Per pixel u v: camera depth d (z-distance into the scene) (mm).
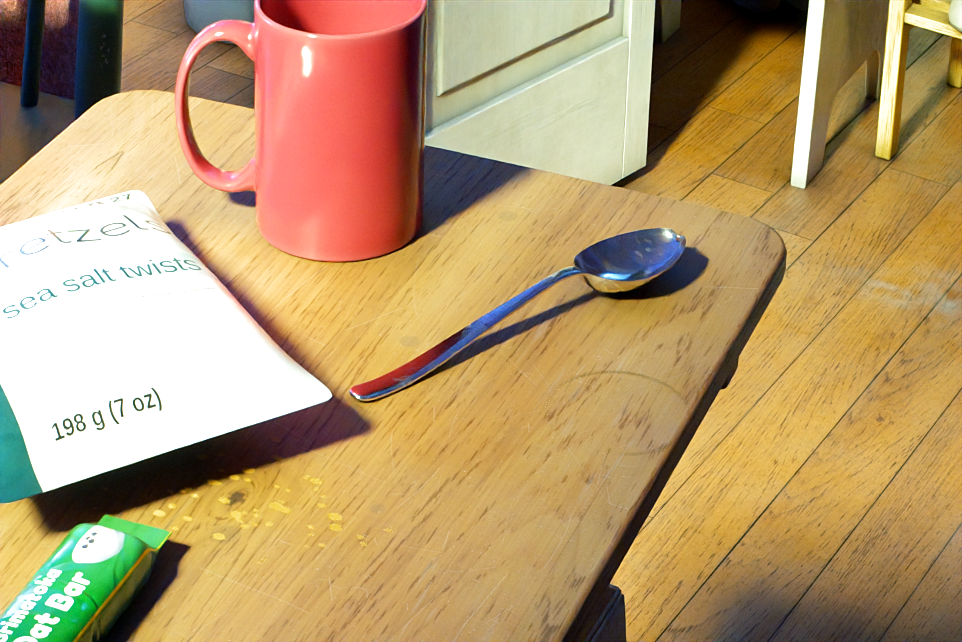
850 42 2858
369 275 1109
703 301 1113
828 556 2226
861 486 2323
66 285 980
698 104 2978
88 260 998
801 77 3068
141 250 1013
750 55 3111
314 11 1136
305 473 976
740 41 3144
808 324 2563
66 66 1799
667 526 2244
